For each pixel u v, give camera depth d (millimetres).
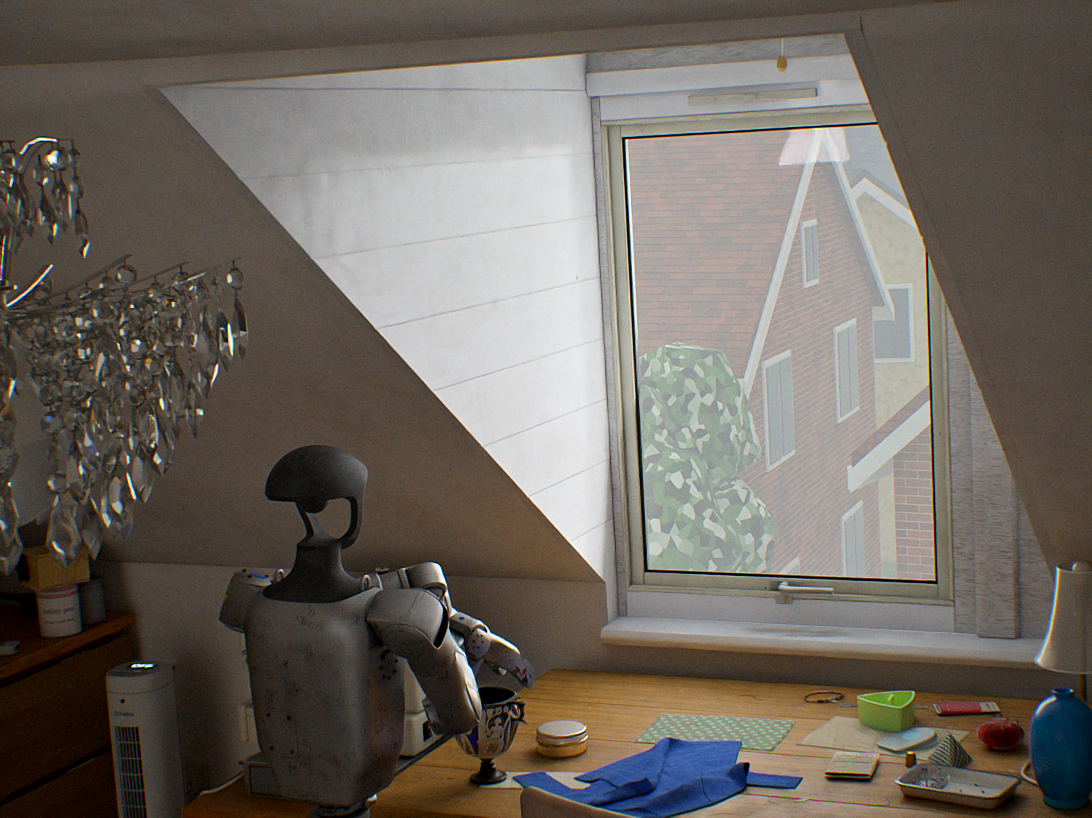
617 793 2875
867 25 1940
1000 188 2156
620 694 3438
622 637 3571
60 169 1125
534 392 3312
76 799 3873
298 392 3062
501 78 3184
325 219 2659
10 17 2067
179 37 2167
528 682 2942
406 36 2119
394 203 2843
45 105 2386
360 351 2875
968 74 1975
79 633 3879
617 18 2006
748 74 3389
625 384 3616
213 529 3765
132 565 4064
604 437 3609
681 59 3452
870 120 3351
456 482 3292
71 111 2386
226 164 2434
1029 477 2840
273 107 2534
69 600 3854
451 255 3017
